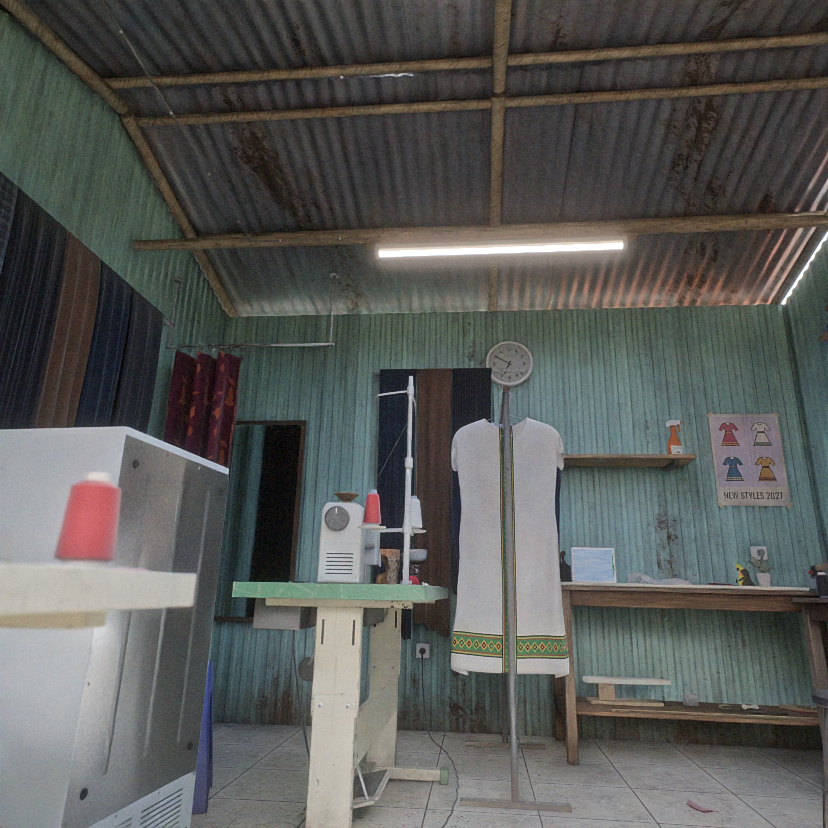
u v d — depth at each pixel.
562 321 4.074
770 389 3.828
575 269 3.932
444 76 2.901
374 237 3.039
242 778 2.548
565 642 2.463
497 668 2.452
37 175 2.503
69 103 2.698
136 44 2.710
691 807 2.320
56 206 2.616
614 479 3.763
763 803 2.397
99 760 1.510
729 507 3.645
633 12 2.486
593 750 3.129
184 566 1.899
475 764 2.820
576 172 3.315
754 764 2.956
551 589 2.511
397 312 4.403
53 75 2.612
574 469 3.803
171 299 3.577
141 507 1.694
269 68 2.870
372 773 2.207
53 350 2.400
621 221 3.543
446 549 3.622
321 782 1.702
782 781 2.695
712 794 2.485
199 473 2.000
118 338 2.785
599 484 3.759
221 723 3.568
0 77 2.325
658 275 3.955
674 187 3.372
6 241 2.145
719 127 3.078
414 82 2.926
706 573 3.563
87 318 2.599
